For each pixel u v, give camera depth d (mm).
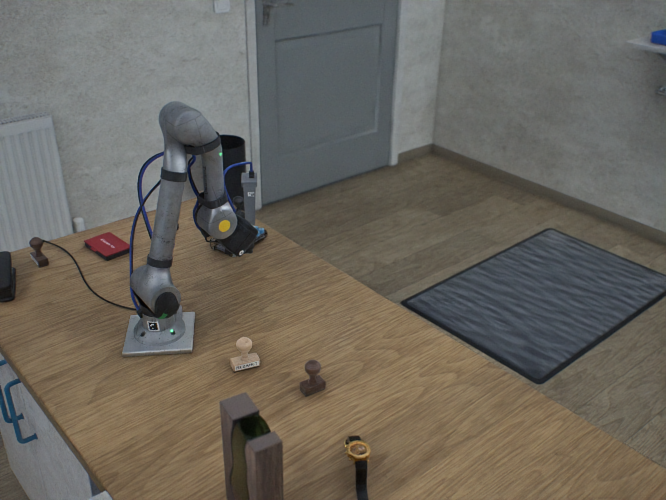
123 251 1808
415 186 4056
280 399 1349
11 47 2670
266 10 3326
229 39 3261
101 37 2875
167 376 1401
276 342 1505
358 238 3494
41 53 2748
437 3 4050
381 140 4189
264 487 996
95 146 3037
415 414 1321
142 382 1383
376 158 4222
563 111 3716
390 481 1179
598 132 3601
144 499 1136
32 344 1482
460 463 1217
